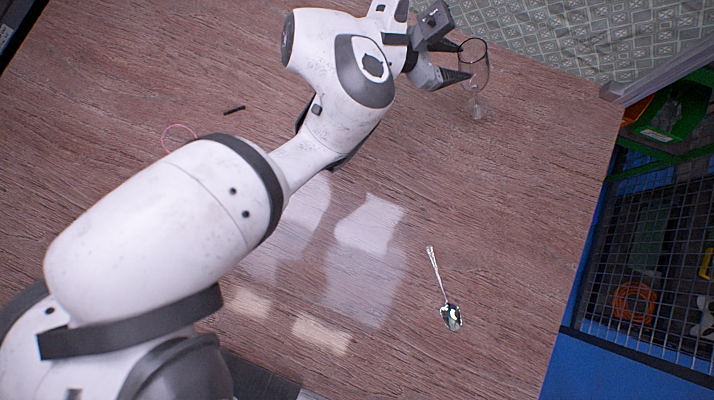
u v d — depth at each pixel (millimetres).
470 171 843
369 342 773
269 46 886
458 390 760
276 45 887
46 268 205
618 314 1513
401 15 454
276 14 901
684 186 1310
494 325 785
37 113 844
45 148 830
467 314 787
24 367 230
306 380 757
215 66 874
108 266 201
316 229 812
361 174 836
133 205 219
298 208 819
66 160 826
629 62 787
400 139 852
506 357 774
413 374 764
